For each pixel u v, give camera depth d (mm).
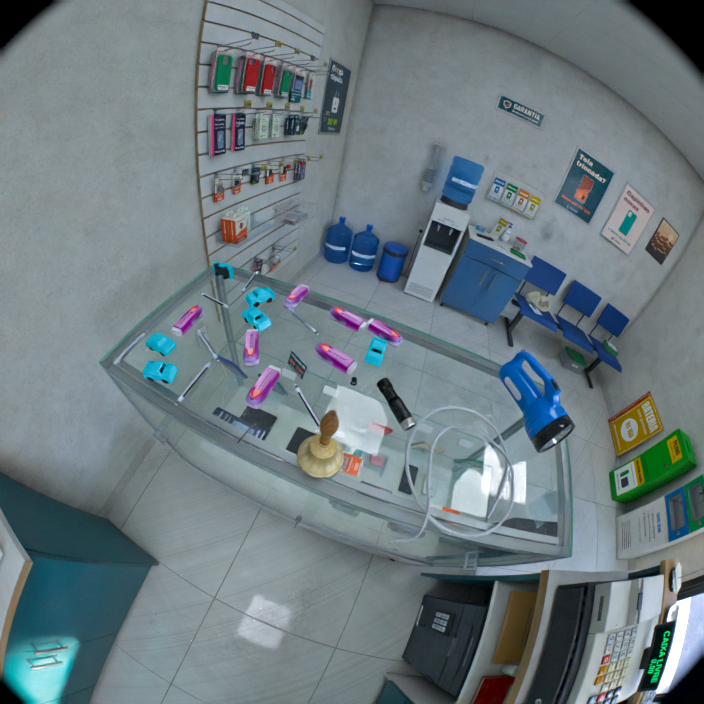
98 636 378
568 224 1702
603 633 171
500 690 300
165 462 1203
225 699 479
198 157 783
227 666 616
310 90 1078
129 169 556
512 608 505
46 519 418
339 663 716
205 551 973
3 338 352
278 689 579
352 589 976
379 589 987
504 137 1453
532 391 531
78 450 726
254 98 816
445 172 1896
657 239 1210
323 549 1089
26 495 410
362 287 2495
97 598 432
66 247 481
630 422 1614
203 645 661
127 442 1027
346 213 2529
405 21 915
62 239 456
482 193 1898
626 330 1981
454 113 1472
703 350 855
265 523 1125
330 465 426
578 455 1616
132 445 1068
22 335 419
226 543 1022
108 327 767
